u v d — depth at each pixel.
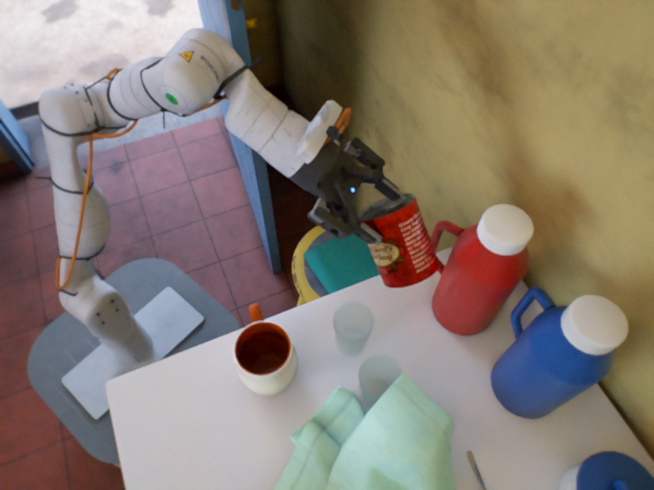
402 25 1.049
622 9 0.574
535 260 0.894
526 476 0.757
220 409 0.810
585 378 0.634
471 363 0.850
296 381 0.834
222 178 2.000
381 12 1.116
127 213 1.910
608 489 0.663
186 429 0.794
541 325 0.663
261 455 0.773
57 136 0.786
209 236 1.854
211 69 0.594
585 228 0.750
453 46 0.906
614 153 0.654
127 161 2.048
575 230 0.772
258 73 2.088
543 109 0.747
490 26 0.794
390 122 1.270
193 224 1.883
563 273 0.834
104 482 1.417
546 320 0.661
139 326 1.215
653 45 0.554
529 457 0.771
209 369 0.845
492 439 0.785
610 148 0.657
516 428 0.794
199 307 1.376
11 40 2.461
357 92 1.407
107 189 1.971
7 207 1.925
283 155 0.631
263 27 1.926
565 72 0.684
